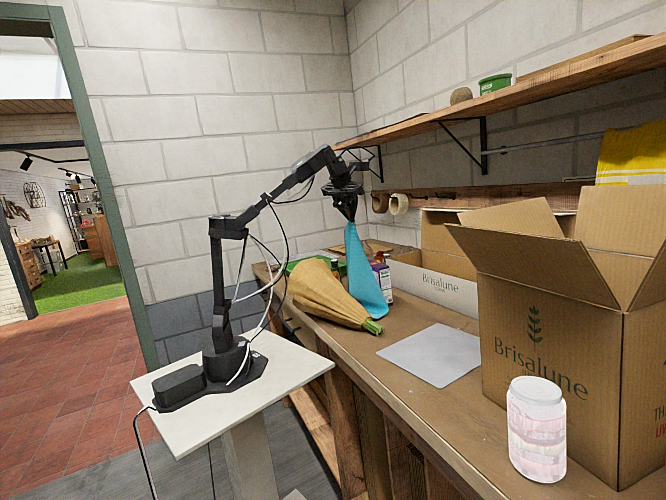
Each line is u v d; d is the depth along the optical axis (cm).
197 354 113.7
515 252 44.6
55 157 671.5
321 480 157.5
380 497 110.1
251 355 100.6
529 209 65.3
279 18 186.5
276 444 182.7
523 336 51.4
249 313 202.3
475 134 134.5
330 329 98.2
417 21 150.2
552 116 107.2
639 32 85.2
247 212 88.0
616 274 58.5
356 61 199.9
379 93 186.0
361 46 192.4
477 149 134.9
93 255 925.0
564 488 44.1
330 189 102.6
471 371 70.3
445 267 122.8
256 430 101.4
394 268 122.8
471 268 111.8
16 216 749.1
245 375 95.2
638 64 75.3
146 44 164.2
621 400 40.2
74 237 1096.4
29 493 174.4
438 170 156.8
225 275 193.7
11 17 144.1
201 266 187.8
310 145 203.2
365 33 186.6
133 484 170.2
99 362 308.7
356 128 213.6
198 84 175.2
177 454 70.8
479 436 53.8
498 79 102.7
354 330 95.6
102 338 364.5
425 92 154.4
